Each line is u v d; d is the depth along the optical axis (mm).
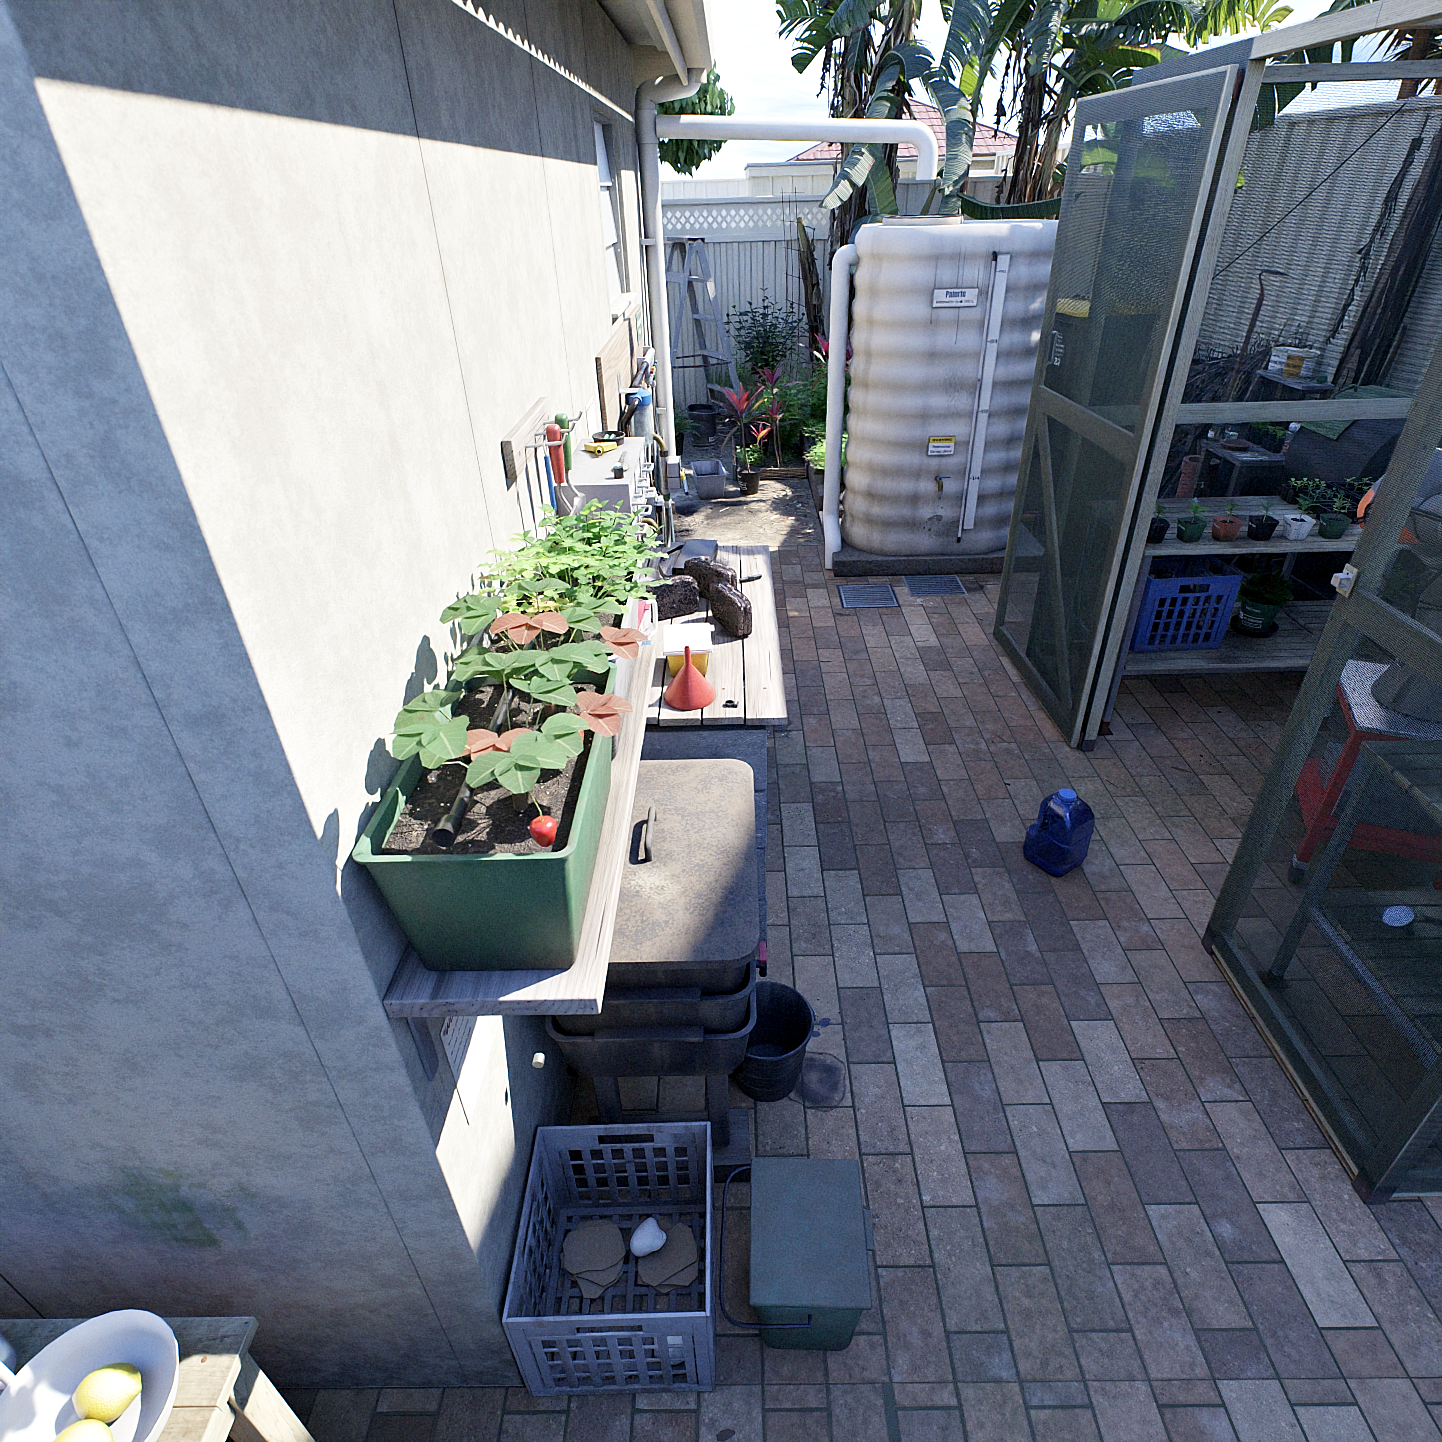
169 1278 1316
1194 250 2282
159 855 846
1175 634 3282
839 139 3810
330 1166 1147
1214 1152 1862
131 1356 1085
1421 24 1641
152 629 710
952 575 4600
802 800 2964
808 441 6472
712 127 3740
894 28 6022
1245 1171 1826
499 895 911
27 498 650
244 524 719
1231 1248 1695
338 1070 1033
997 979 2280
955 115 5283
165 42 631
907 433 4254
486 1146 1343
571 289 2211
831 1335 1514
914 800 2952
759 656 2180
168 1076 1040
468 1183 1254
